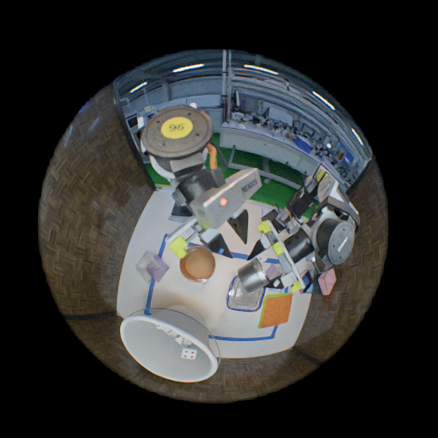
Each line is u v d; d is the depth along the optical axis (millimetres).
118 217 397
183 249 132
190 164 67
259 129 1033
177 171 67
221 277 450
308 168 1016
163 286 424
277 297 385
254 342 286
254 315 363
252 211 588
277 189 1688
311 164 930
